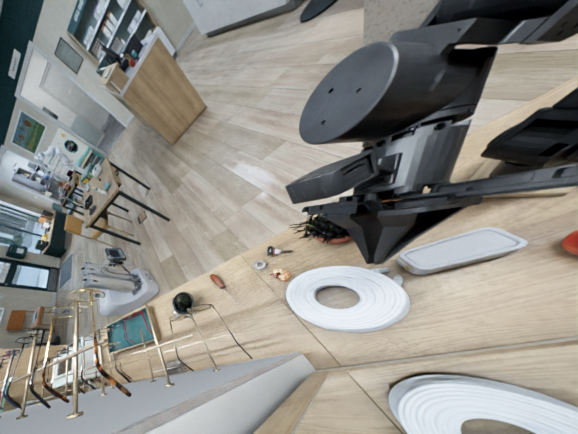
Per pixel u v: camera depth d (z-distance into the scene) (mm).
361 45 1237
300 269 461
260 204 1394
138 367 751
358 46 1249
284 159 1372
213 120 2167
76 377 196
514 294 265
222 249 1508
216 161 1901
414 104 125
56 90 5373
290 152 1355
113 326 966
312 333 407
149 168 3007
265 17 2075
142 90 2098
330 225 347
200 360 572
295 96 1476
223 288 585
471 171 325
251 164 1573
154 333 314
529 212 277
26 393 293
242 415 150
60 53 3556
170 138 2596
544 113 208
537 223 270
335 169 139
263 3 1902
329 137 147
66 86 5341
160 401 156
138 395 233
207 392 146
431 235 334
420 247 307
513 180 123
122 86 2037
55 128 4556
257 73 1883
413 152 148
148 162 3111
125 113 4564
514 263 272
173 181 2366
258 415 161
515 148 232
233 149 1782
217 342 551
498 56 808
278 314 464
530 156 226
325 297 410
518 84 749
